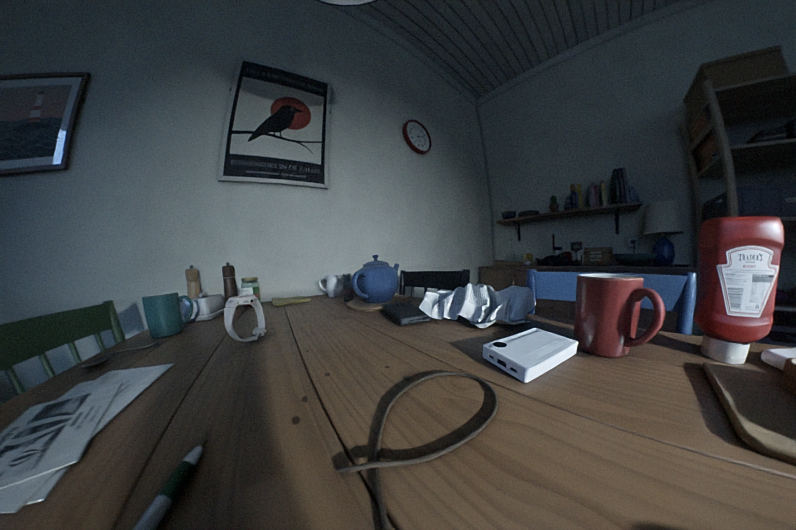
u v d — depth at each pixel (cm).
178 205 48.2
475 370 18.6
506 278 147.7
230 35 43.0
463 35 95.3
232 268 57.7
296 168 75.2
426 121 126.4
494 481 7.1
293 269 79.6
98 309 20.8
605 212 103.5
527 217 143.5
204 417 10.6
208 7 31.7
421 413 13.3
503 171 172.0
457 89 153.2
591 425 8.5
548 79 110.1
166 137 40.5
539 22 70.6
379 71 96.8
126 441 5.8
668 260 64.9
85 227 26.3
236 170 59.7
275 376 18.4
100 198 28.7
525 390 14.0
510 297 31.9
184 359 19.4
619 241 100.6
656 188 72.6
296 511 5.8
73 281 24.5
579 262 108.0
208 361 20.0
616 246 103.0
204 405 11.9
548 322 29.5
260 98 59.4
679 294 17.6
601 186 94.5
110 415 6.8
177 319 29.6
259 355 23.3
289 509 5.8
